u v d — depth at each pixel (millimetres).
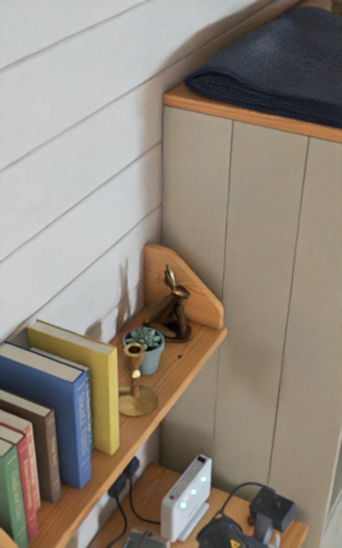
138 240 1624
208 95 1522
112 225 1508
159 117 1564
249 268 1644
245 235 1609
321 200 1491
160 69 1511
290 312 1649
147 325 1660
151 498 1929
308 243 1549
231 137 1517
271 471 1900
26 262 1279
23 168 1204
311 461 1823
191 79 1543
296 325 1657
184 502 1784
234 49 1563
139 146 1521
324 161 1450
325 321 1618
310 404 1743
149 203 1626
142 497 1931
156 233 1694
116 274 1576
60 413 1228
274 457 1873
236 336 1749
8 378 1248
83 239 1424
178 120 1553
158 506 1909
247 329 1724
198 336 1645
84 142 1340
